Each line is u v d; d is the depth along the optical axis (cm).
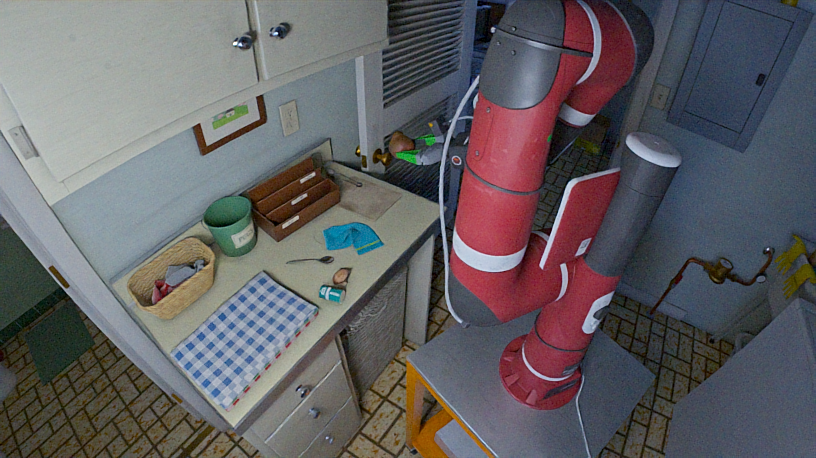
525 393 77.5
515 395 77.2
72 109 38.0
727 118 117.4
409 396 99.7
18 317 161.6
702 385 133.6
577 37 29.9
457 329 91.8
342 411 118.5
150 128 50.0
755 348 105.4
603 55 32.3
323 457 120.6
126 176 74.4
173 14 44.7
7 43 28.0
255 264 99.2
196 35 49.8
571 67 31.2
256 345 76.9
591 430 70.8
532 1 29.6
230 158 101.3
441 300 206.4
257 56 63.7
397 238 109.0
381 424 152.2
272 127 110.6
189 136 86.2
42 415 130.7
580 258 57.4
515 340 88.2
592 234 51.8
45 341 161.7
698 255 167.4
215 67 55.6
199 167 92.9
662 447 138.5
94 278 73.4
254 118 101.4
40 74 32.6
